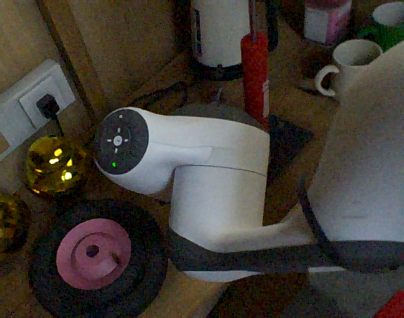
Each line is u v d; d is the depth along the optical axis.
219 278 0.413
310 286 1.516
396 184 0.227
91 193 0.866
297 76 0.909
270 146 0.803
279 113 0.861
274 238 0.318
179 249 0.415
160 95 0.978
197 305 0.678
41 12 0.802
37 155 0.774
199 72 0.977
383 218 0.242
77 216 0.785
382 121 0.226
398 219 0.239
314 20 0.912
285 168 0.779
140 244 0.714
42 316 0.730
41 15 0.811
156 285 0.677
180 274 0.709
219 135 0.414
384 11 0.842
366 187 0.241
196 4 0.868
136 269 0.688
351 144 0.246
